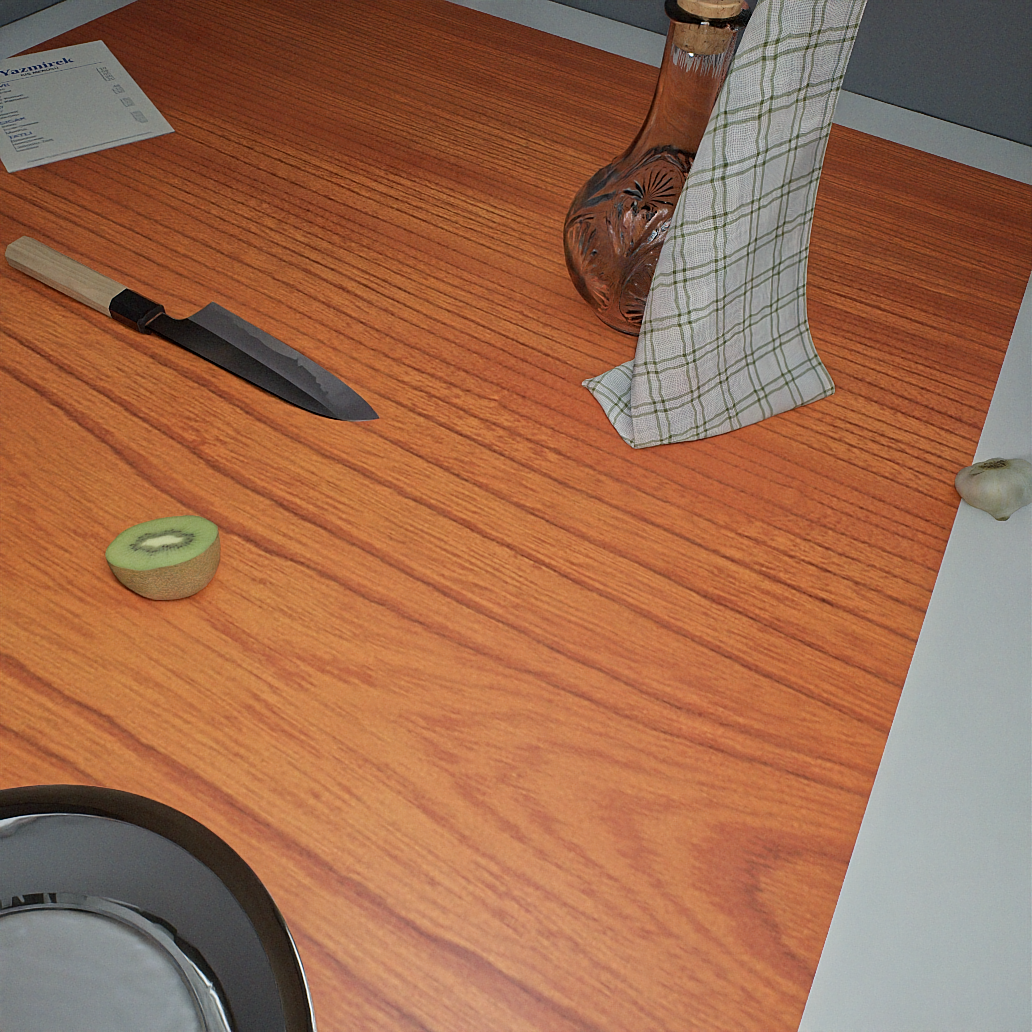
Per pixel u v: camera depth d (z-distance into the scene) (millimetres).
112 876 371
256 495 523
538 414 581
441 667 459
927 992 376
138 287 638
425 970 369
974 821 425
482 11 975
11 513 504
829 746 444
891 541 531
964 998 376
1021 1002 376
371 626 472
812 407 602
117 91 809
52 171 724
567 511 530
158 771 415
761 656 475
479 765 427
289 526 510
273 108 811
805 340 589
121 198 706
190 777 414
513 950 376
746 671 469
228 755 422
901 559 523
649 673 464
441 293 655
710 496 545
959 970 383
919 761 443
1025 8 784
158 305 599
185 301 631
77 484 520
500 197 741
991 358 647
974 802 431
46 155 735
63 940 367
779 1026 364
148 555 446
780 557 518
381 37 917
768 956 381
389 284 658
